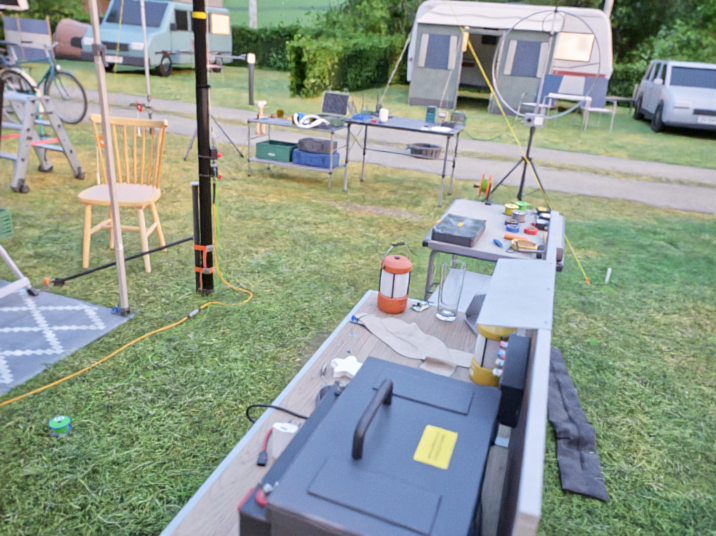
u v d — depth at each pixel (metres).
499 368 1.237
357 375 0.840
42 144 5.269
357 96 15.075
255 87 15.041
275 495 0.611
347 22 22.082
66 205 4.527
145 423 2.173
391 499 0.614
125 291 2.893
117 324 2.849
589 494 1.974
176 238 4.065
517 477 0.623
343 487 0.625
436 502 0.615
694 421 2.432
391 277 1.521
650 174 7.712
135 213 4.477
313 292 3.391
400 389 0.809
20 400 2.248
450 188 5.830
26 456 1.962
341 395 0.790
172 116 9.307
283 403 1.146
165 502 1.824
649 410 2.514
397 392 0.802
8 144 6.463
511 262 1.079
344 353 1.345
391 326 1.480
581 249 4.524
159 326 2.872
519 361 0.983
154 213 3.661
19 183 4.750
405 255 4.092
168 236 4.052
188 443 2.087
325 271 3.701
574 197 6.178
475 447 0.709
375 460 0.673
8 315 2.850
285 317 3.059
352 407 0.766
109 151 2.608
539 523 1.857
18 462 1.940
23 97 4.774
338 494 0.615
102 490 1.831
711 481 2.114
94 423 2.138
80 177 5.269
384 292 1.549
